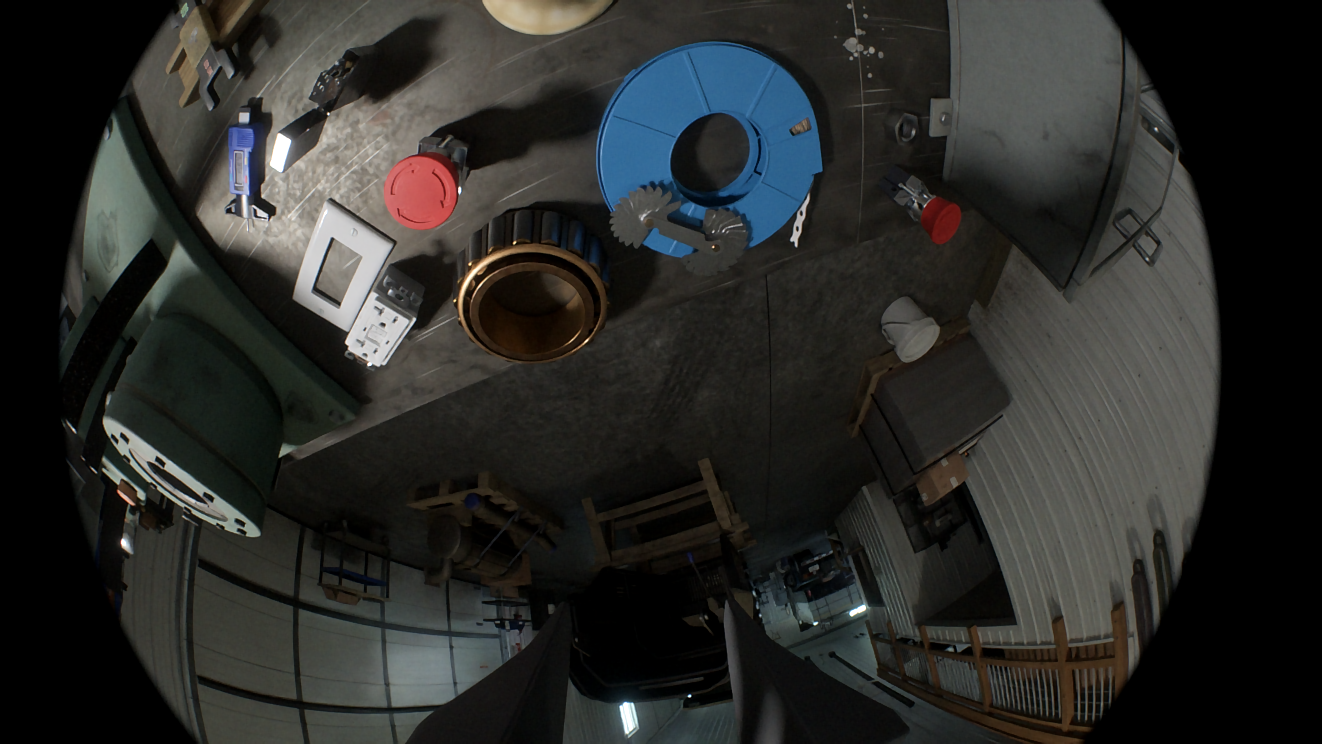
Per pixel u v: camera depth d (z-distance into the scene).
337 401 0.303
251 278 0.193
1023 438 1.595
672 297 0.328
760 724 0.061
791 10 0.151
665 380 1.864
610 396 1.876
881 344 2.057
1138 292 0.437
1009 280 1.503
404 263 0.243
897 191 0.245
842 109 0.209
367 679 2.313
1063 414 1.163
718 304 1.541
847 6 0.143
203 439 0.144
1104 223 0.082
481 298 0.232
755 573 13.055
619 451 2.335
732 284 0.329
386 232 0.219
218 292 0.164
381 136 0.168
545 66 0.168
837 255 1.442
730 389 2.047
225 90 0.076
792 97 0.185
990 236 1.474
